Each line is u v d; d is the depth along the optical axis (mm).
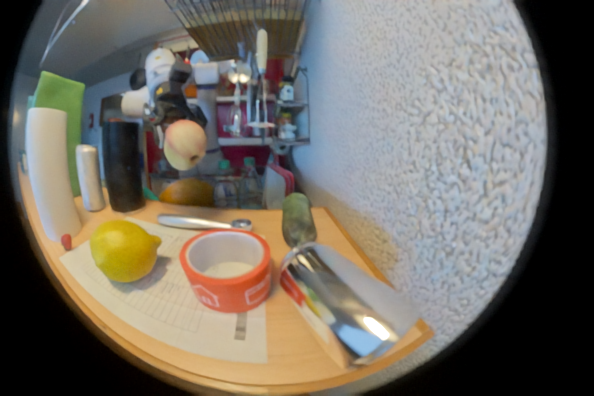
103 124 213
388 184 151
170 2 344
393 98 143
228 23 419
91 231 121
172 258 153
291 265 110
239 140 1747
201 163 1028
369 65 181
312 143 501
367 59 183
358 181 221
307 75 534
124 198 228
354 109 234
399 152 137
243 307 92
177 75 270
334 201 312
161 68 315
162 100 290
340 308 56
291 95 527
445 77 74
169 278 115
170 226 235
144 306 59
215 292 87
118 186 222
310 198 520
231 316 84
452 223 60
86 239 96
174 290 99
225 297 88
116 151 225
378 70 164
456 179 66
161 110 264
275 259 181
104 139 213
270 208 664
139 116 430
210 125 996
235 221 265
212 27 439
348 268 89
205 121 332
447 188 73
